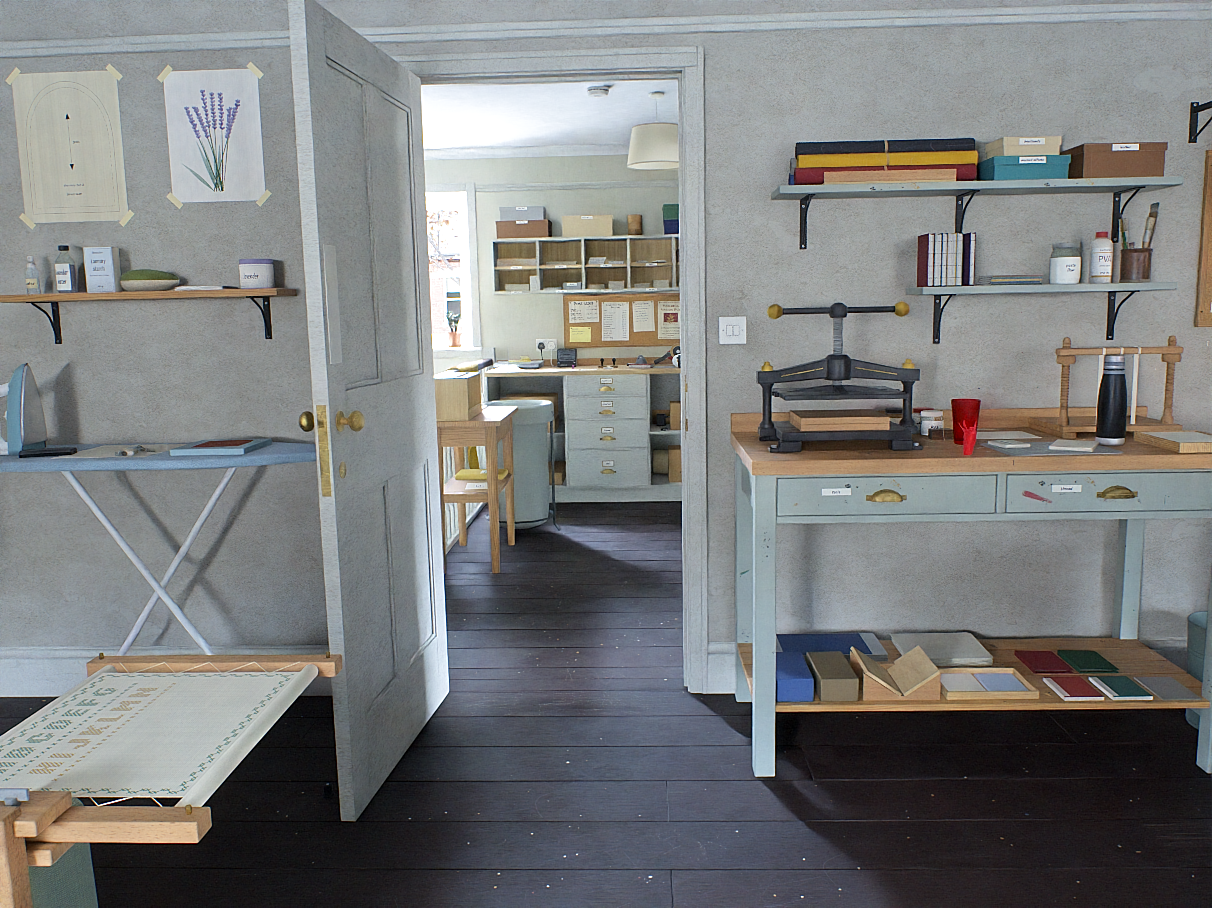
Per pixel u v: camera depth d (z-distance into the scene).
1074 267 2.866
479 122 5.758
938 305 3.029
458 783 2.647
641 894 2.126
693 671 3.221
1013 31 2.907
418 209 2.956
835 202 2.999
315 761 2.794
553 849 2.313
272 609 3.259
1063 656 2.912
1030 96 2.933
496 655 3.628
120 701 1.240
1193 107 2.916
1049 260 3.002
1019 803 2.473
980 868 2.195
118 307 3.127
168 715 1.193
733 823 2.412
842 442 2.792
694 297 3.042
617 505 6.344
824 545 3.159
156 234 3.089
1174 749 2.746
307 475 3.187
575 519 5.947
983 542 3.139
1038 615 3.168
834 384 2.716
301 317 3.111
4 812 0.905
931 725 2.943
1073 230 2.986
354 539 2.451
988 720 2.969
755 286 3.046
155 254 3.098
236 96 3.016
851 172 2.805
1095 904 2.050
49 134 3.053
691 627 3.199
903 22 2.901
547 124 5.868
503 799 2.555
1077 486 2.501
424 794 2.590
